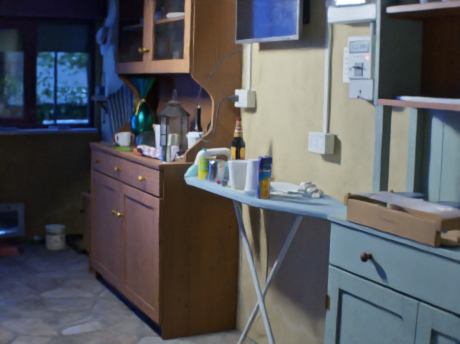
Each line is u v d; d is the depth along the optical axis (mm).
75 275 4559
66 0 5289
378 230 2015
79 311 3845
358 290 2123
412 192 2325
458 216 1816
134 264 3742
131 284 3803
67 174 5605
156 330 3594
